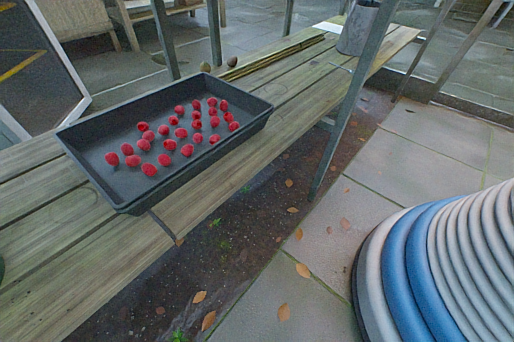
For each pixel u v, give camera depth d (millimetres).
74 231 339
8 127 766
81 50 1696
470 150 1037
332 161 962
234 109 547
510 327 305
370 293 514
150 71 1493
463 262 379
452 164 971
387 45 927
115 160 398
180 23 2218
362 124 1155
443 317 378
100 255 316
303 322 567
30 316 265
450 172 938
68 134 412
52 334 255
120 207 298
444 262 404
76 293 283
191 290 608
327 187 864
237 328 555
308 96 629
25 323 261
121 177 393
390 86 1378
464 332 355
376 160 974
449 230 425
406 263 480
